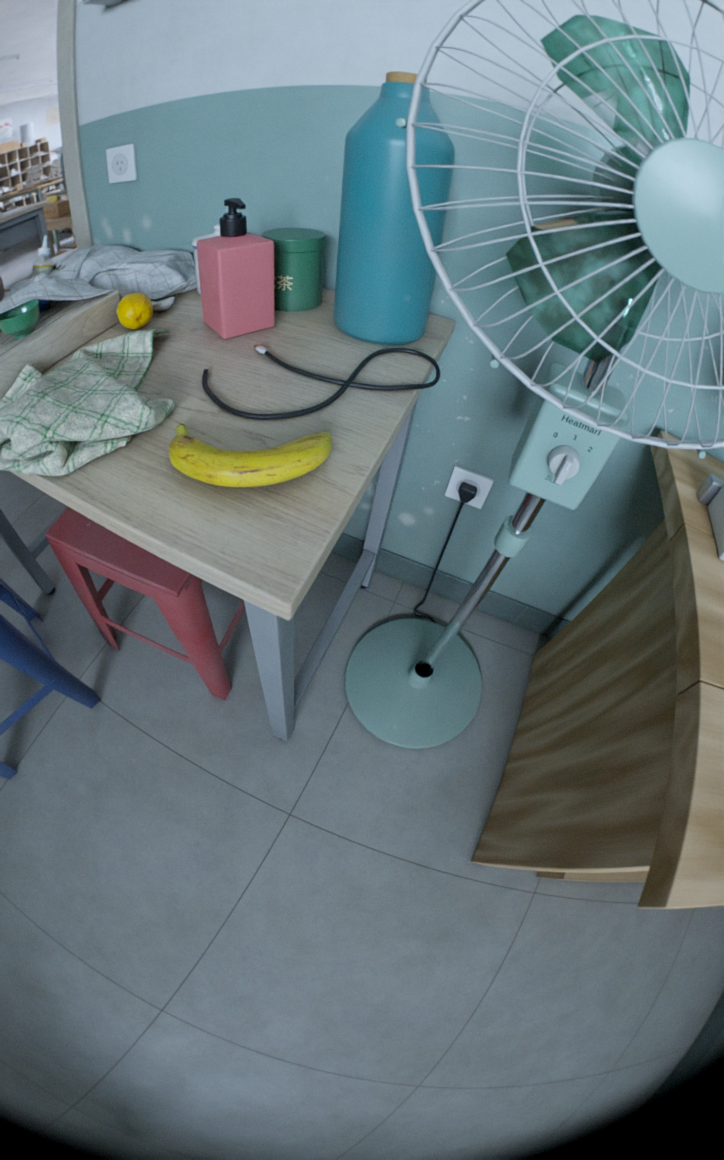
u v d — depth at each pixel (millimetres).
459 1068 266
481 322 614
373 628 1070
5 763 746
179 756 830
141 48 420
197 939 544
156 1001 412
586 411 351
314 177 551
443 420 776
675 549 411
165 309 596
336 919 597
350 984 483
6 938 430
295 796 787
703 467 484
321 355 512
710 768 214
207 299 526
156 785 778
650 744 380
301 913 606
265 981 485
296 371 477
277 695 586
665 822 214
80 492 348
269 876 662
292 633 474
